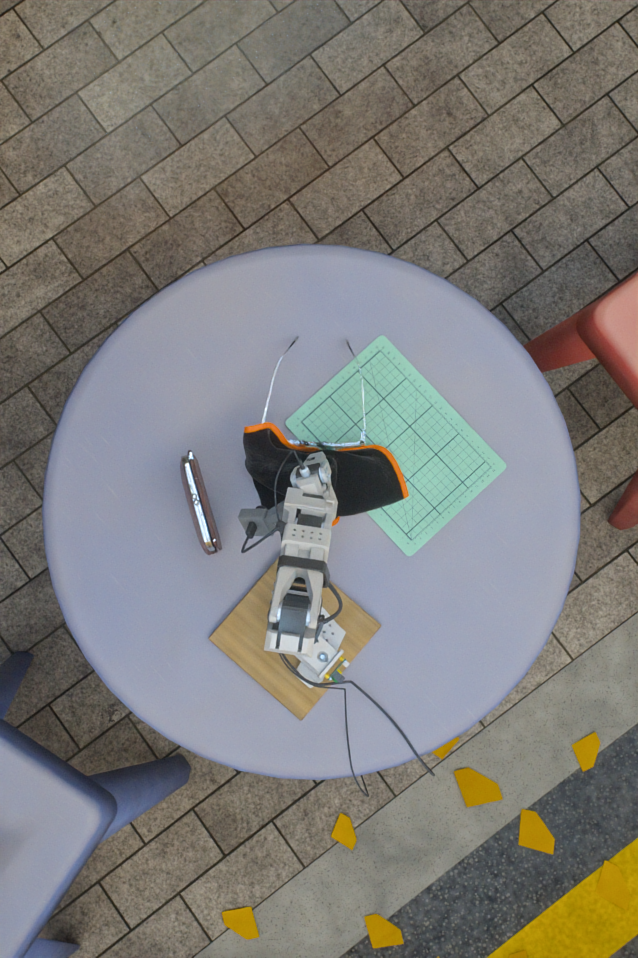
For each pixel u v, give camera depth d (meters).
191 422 1.646
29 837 1.794
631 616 2.290
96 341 2.355
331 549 1.624
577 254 2.378
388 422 1.644
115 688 1.604
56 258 2.376
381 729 1.595
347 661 1.593
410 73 2.423
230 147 2.404
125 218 2.386
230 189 2.394
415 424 1.643
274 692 1.588
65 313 2.362
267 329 1.662
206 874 2.231
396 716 1.597
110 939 2.217
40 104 2.414
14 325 2.359
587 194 2.393
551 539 1.626
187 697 1.600
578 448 2.330
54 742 2.260
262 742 1.593
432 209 2.389
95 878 2.230
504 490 1.635
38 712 2.267
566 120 2.411
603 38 2.432
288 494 1.490
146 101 2.416
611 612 2.291
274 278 1.671
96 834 1.812
